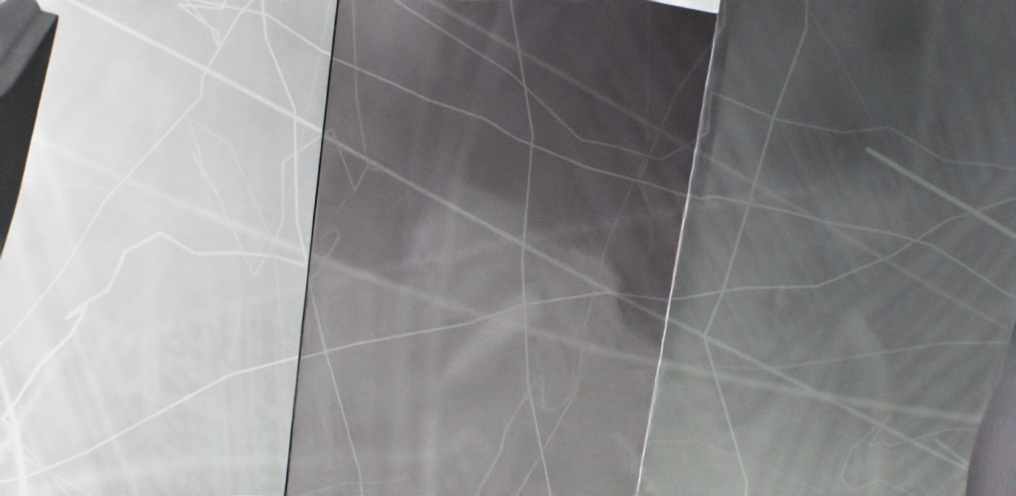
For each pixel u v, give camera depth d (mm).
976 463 145
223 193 189
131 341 195
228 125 187
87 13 185
